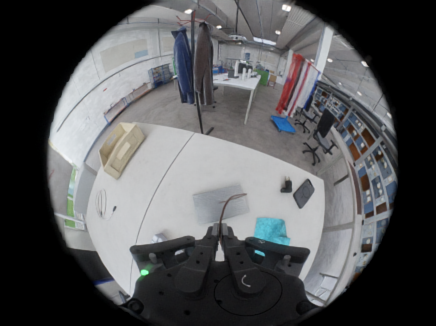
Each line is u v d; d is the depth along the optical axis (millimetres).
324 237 552
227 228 98
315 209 249
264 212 265
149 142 403
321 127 902
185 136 420
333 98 745
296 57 389
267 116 1926
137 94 3543
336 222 604
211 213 260
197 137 417
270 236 215
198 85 639
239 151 383
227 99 2296
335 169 1261
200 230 233
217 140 410
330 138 2061
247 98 2455
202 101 821
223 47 7712
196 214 258
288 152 1381
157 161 346
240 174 332
